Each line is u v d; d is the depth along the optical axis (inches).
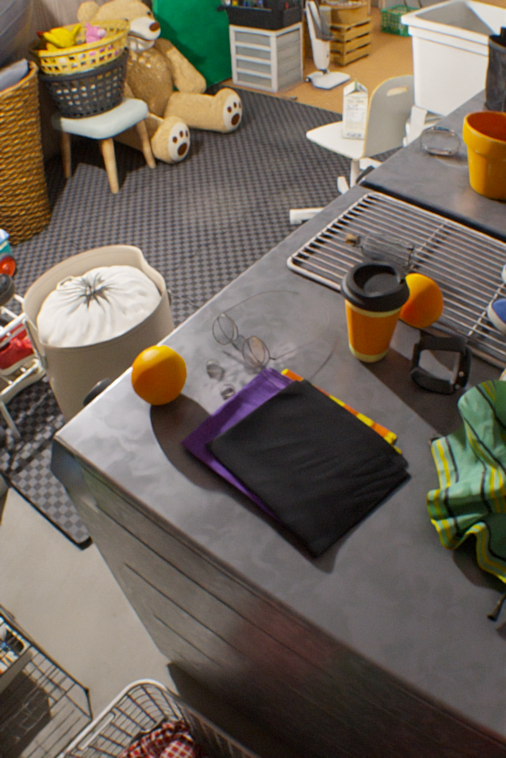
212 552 23.76
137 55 117.59
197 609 31.65
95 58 100.32
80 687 53.82
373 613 21.70
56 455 29.64
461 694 19.26
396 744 26.43
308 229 37.71
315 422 27.12
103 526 33.06
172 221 106.27
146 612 44.10
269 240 100.91
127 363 61.88
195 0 133.59
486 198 40.04
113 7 109.66
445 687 19.51
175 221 106.21
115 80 102.53
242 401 28.08
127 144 125.87
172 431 27.79
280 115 135.28
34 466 72.81
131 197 112.92
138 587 38.53
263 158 120.58
